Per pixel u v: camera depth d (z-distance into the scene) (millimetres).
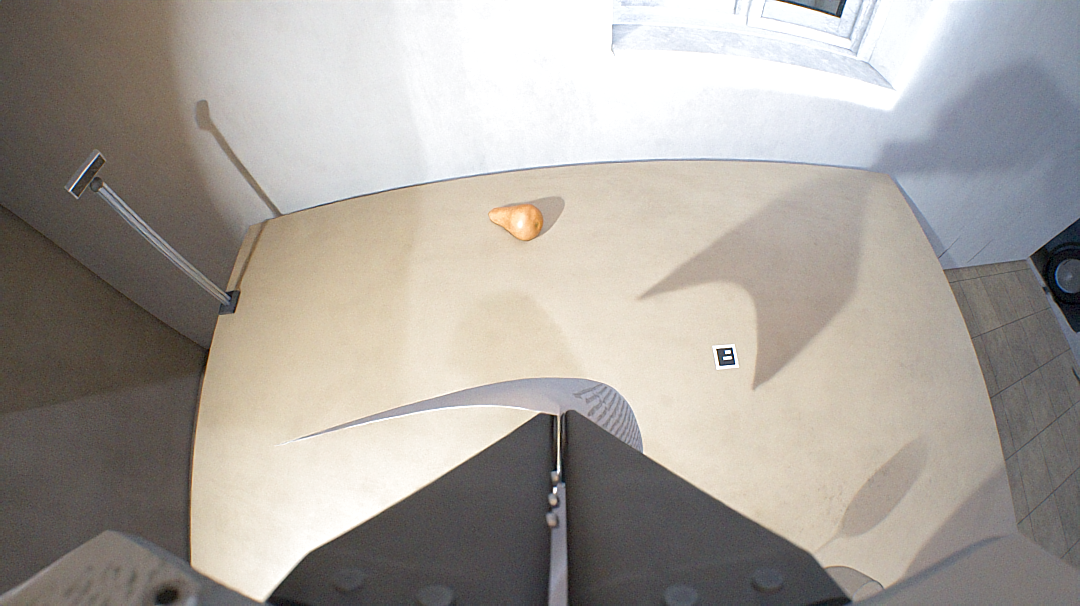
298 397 628
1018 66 383
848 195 760
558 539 131
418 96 689
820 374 573
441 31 566
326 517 524
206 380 655
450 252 748
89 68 322
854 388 550
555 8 548
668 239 724
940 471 434
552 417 119
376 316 695
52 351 649
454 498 63
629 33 645
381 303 707
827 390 558
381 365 648
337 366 653
